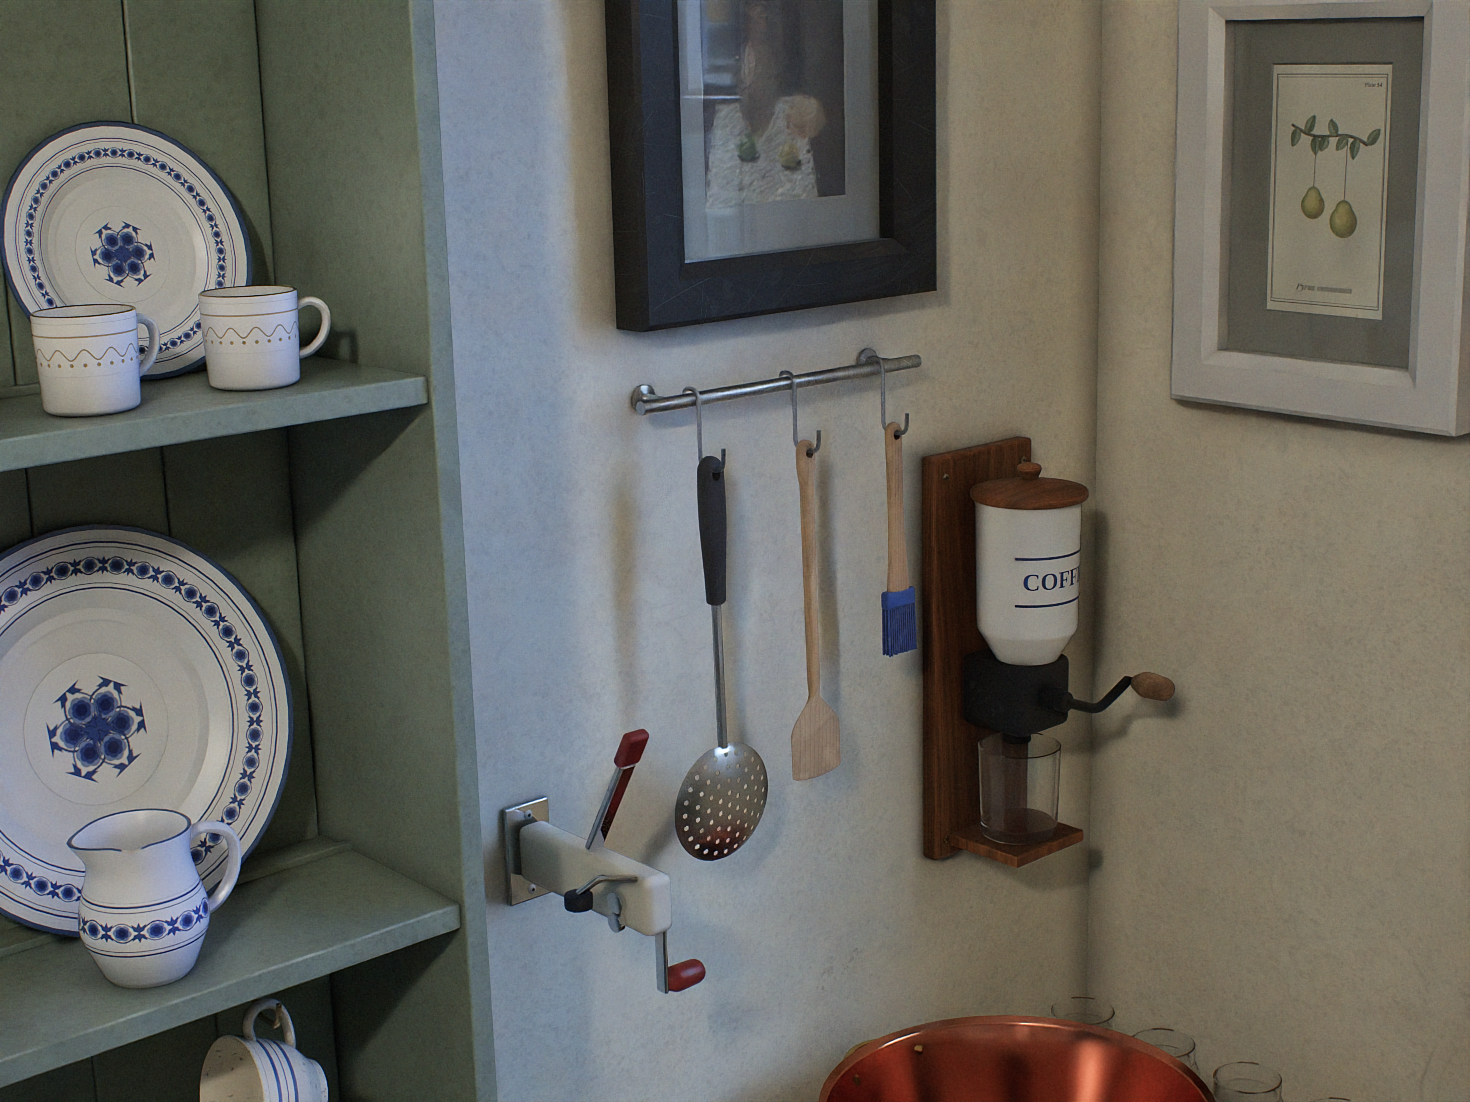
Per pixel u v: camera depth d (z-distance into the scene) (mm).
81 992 1283
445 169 1559
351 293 1368
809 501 1782
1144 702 2144
